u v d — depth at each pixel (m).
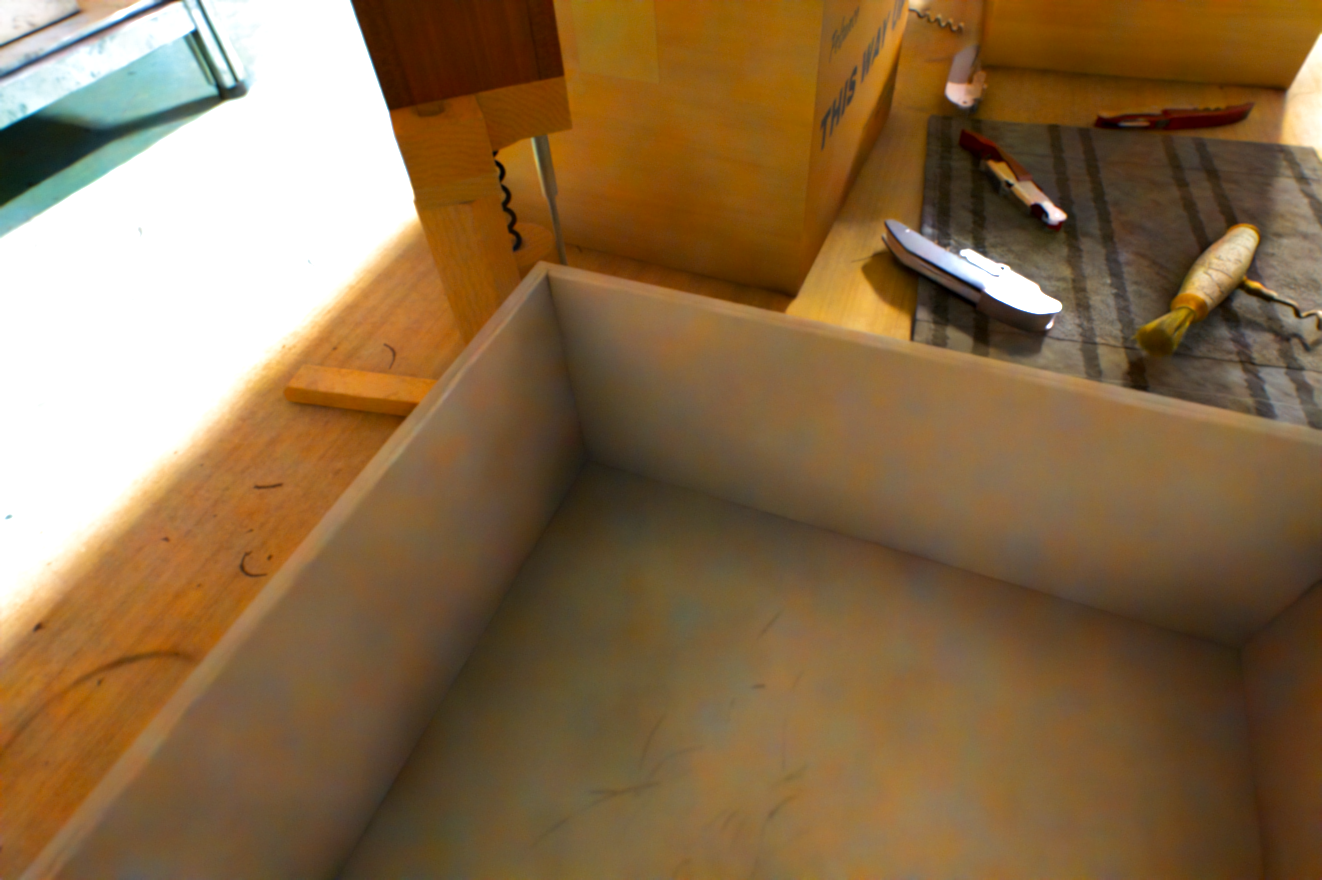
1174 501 0.255
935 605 0.315
